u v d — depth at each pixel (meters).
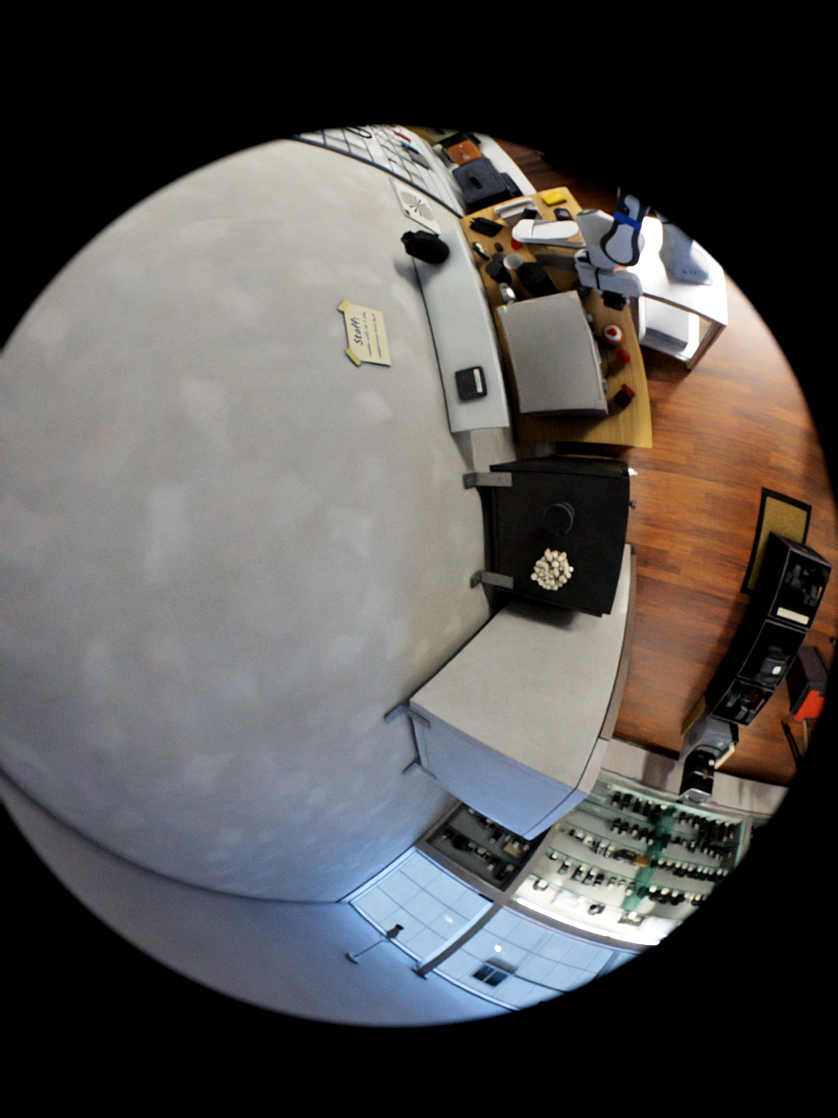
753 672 0.442
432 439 0.600
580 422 0.693
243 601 0.388
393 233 0.322
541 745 0.461
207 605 0.347
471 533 0.796
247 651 0.406
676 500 0.918
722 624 0.798
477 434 0.726
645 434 0.532
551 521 0.557
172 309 0.167
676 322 0.331
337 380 0.402
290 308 0.292
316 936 0.407
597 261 0.199
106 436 0.184
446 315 0.456
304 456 0.406
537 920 0.521
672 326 0.364
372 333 0.408
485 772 0.559
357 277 0.337
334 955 0.310
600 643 0.677
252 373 0.302
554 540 0.642
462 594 0.830
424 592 0.695
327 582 0.492
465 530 0.769
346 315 0.358
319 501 0.446
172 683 0.315
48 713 0.137
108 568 0.229
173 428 0.253
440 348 0.523
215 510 0.330
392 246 0.342
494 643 0.812
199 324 0.211
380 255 0.339
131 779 0.241
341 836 0.713
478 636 0.859
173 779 0.307
